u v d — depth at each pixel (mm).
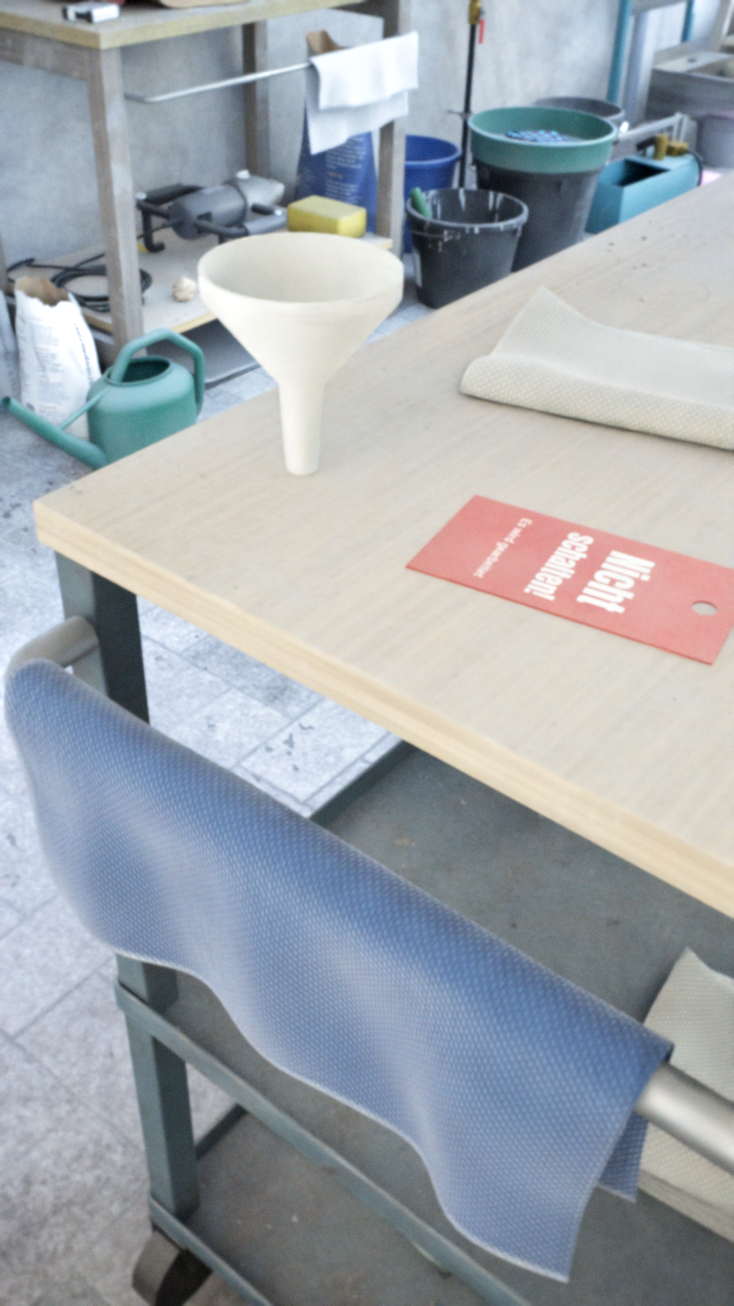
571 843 1011
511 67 3852
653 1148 766
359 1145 789
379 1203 745
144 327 2421
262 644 549
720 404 720
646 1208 761
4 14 2137
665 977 904
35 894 1501
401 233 3130
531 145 3029
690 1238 746
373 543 596
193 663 1880
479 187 3236
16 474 2337
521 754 475
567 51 4067
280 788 1664
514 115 3329
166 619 1971
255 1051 843
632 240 970
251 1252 1021
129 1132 1250
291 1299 992
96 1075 1302
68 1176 1211
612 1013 447
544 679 513
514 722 490
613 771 469
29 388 2370
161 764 546
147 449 667
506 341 775
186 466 652
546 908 954
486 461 667
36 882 1516
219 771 545
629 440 692
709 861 437
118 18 2113
